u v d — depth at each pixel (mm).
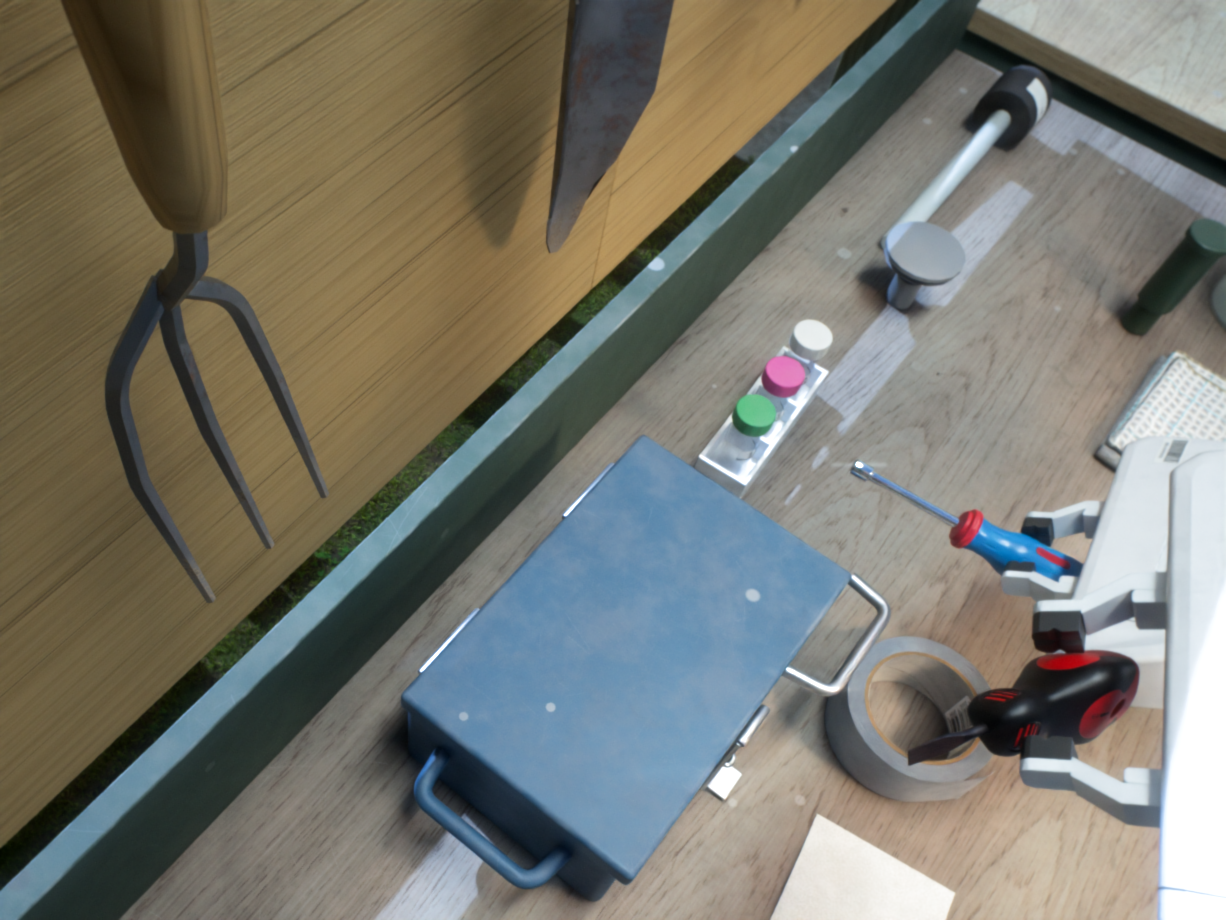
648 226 711
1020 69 1046
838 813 727
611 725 629
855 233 1002
